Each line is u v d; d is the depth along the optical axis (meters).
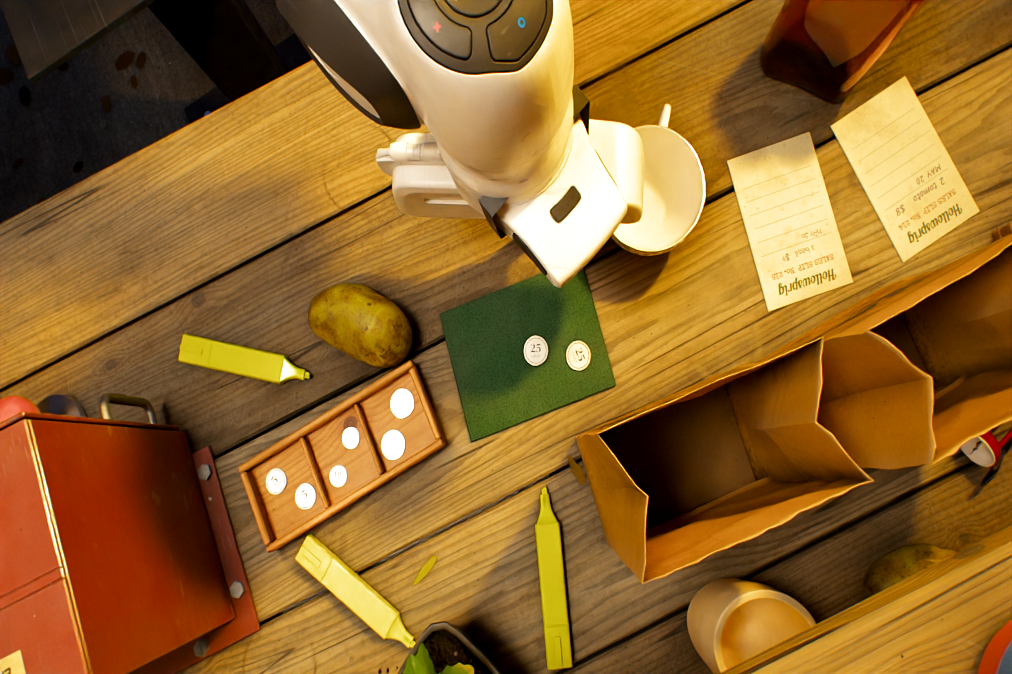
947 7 0.668
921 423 0.416
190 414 0.678
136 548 0.535
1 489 0.459
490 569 0.643
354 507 0.657
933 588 0.296
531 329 0.659
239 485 0.667
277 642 0.649
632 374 0.652
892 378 0.442
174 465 0.630
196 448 0.674
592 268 0.665
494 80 0.295
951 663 0.292
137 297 0.694
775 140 0.666
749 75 0.675
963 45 0.663
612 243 0.667
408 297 0.675
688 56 0.681
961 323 0.539
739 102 0.673
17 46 0.810
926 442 0.410
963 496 0.620
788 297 0.648
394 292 0.677
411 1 0.286
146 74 1.662
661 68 0.682
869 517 0.627
